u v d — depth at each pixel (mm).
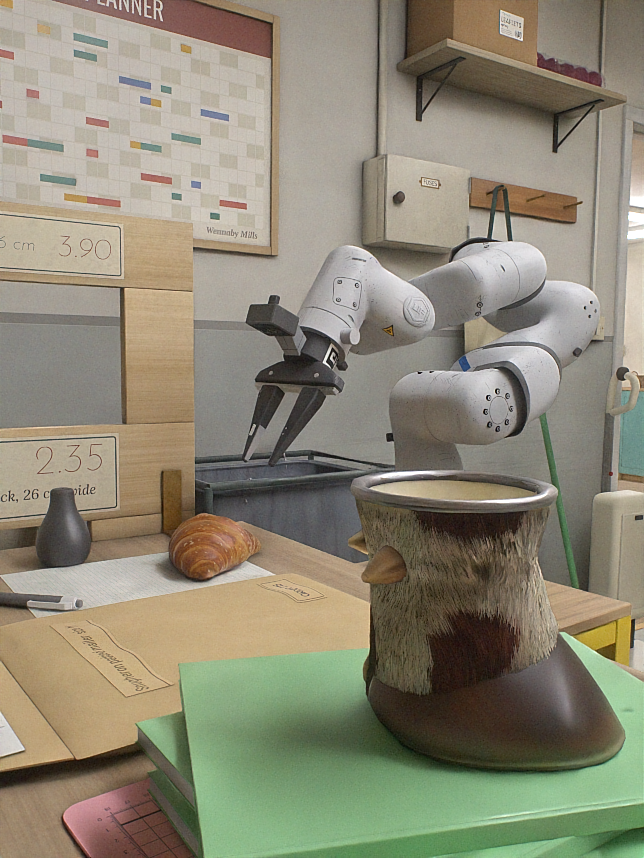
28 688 487
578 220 2789
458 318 1063
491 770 305
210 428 2046
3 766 394
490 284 1037
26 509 881
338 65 2177
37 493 887
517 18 2249
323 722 345
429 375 1028
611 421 2788
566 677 317
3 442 862
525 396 980
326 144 2175
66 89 1771
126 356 932
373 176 2205
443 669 309
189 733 334
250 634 562
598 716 315
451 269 1048
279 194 2105
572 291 1153
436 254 2431
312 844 258
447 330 2482
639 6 2882
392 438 1064
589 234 2828
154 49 1876
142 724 361
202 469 1946
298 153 2128
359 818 272
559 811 278
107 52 1815
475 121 2477
